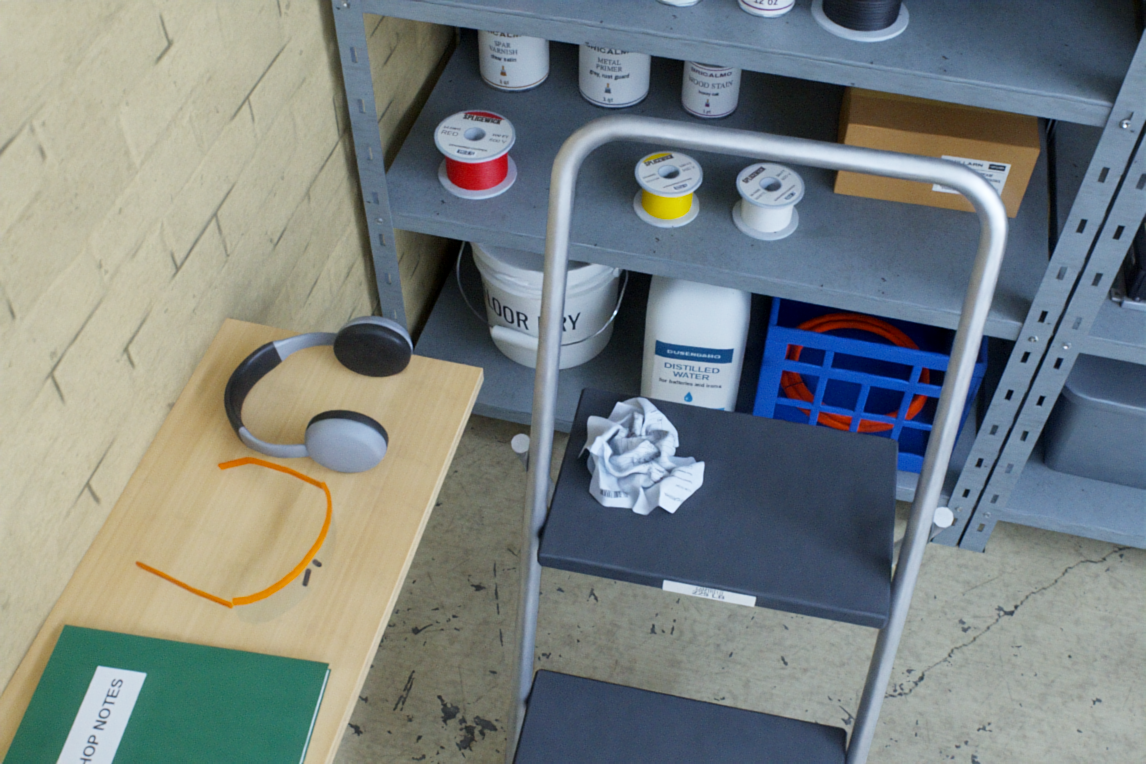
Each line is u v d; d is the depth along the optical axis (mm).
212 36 1182
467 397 1263
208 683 1034
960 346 1151
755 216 1591
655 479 1347
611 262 1602
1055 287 1443
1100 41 1320
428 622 1783
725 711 1444
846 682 1724
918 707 1698
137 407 1180
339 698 1040
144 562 1127
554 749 1411
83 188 1018
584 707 1446
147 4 1057
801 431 1427
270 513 1165
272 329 1324
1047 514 1772
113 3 1006
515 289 1812
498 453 1989
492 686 1717
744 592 1286
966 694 1711
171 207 1170
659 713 1442
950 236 1607
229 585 1112
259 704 1022
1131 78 1215
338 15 1406
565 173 1149
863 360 1961
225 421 1239
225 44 1211
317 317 1602
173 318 1217
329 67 1480
